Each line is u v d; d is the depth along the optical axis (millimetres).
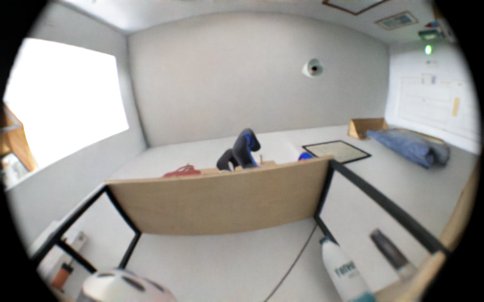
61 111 1395
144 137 1686
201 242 452
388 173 633
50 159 1513
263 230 492
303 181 399
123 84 1231
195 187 366
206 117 1687
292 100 1705
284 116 1781
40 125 1182
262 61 1485
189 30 1245
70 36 408
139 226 427
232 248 425
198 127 1725
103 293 84
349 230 394
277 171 372
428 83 877
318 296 214
